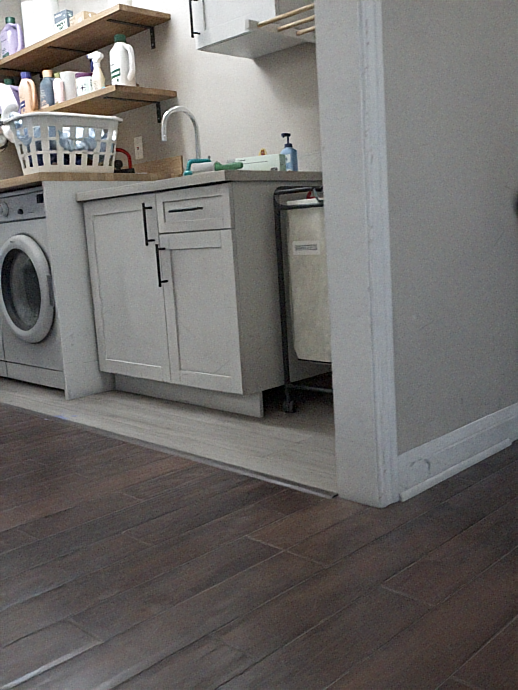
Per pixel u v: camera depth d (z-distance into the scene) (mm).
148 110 3750
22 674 1188
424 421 1912
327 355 2613
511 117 2135
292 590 1408
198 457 2276
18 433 2726
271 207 2697
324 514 1770
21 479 2185
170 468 2198
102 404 3121
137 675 1165
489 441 2141
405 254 1801
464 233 1991
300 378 2873
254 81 3192
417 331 1861
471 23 1946
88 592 1452
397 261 1779
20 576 1542
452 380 1998
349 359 1780
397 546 1570
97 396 3289
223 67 3315
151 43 3640
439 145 1876
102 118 3321
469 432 2062
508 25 2087
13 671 1198
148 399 3161
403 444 1849
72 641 1277
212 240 2648
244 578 1469
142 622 1326
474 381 2084
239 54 3084
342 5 1636
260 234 2666
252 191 2624
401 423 1837
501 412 2200
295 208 2577
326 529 1682
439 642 1203
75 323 3253
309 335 2655
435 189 1876
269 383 2751
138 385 3276
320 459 2192
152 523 1783
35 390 3517
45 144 3193
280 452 2287
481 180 2037
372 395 1746
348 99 1663
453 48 1892
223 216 2586
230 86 3302
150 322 3014
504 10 2065
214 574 1495
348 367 1786
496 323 2153
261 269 2682
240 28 2769
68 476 2185
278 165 2819
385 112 1705
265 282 2701
